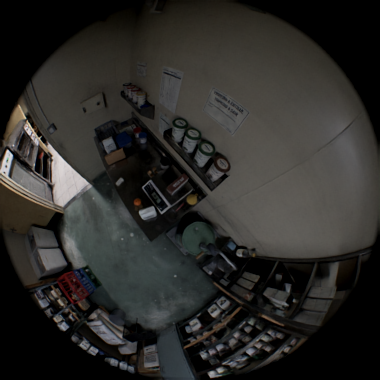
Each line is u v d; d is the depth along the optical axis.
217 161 0.516
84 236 1.208
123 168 0.925
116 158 0.883
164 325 0.907
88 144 0.970
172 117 0.677
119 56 0.365
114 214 1.518
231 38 0.119
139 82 0.643
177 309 1.137
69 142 0.701
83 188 1.470
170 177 0.905
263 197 0.507
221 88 0.332
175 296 1.250
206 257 1.634
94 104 0.613
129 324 0.729
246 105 0.316
